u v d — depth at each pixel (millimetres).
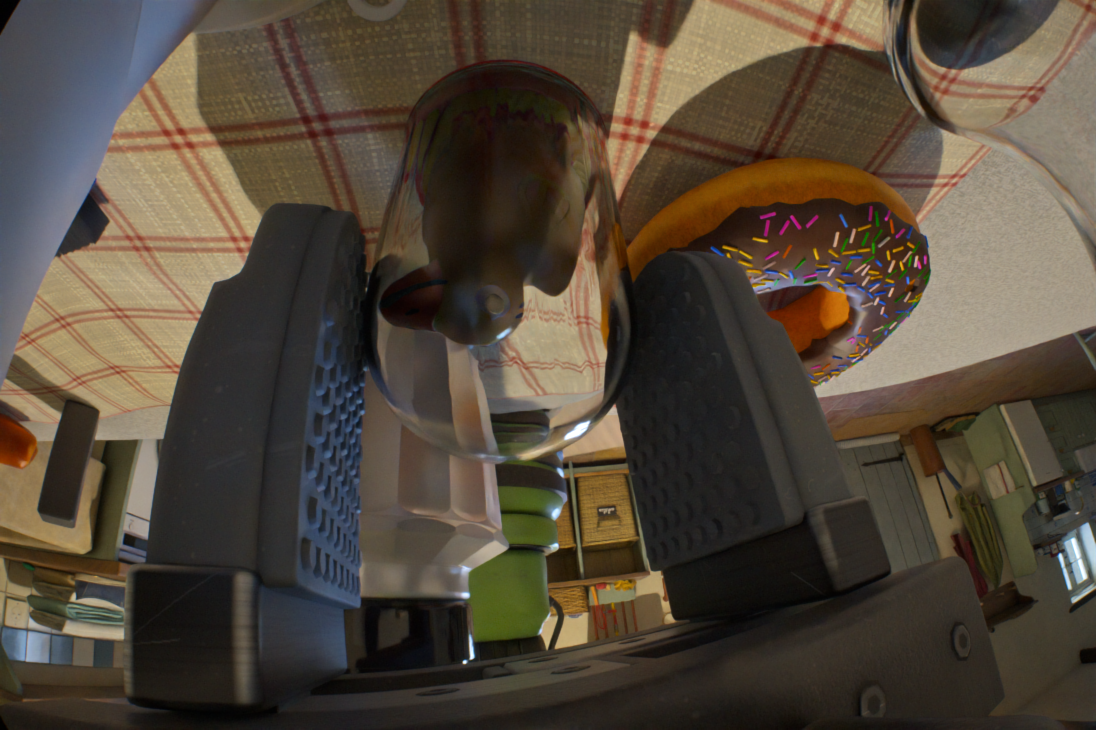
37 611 616
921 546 3281
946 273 173
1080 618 3073
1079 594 3318
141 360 134
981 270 174
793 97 98
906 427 3633
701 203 105
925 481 3635
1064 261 174
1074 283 194
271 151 86
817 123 105
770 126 105
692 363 69
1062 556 3586
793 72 92
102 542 703
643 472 82
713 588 66
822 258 103
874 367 248
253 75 70
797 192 98
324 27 67
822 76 93
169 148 75
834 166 101
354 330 60
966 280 180
